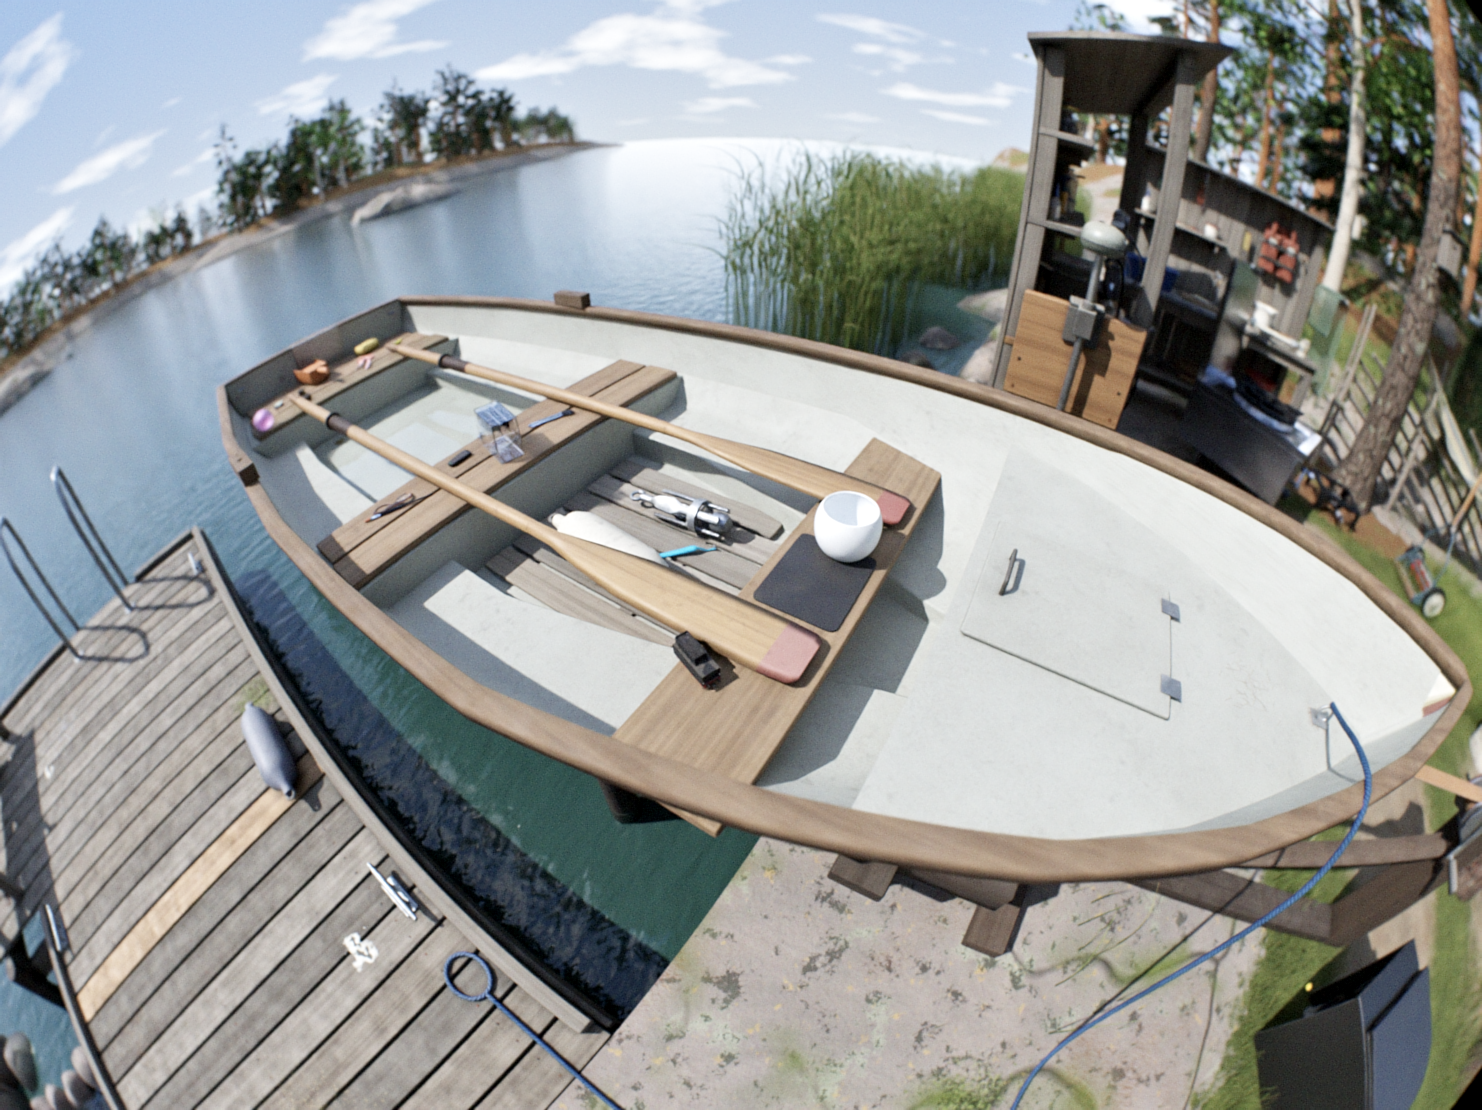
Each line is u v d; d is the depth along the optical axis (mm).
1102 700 715
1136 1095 600
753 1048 868
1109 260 1657
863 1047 854
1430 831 691
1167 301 2622
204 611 1764
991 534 1013
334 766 1294
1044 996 876
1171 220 1126
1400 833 779
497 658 1100
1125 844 431
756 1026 908
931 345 4632
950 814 609
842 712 1008
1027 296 1511
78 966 507
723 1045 874
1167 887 976
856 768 902
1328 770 520
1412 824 770
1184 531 966
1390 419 1910
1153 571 925
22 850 663
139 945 704
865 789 644
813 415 1671
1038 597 866
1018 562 933
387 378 2144
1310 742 579
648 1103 764
